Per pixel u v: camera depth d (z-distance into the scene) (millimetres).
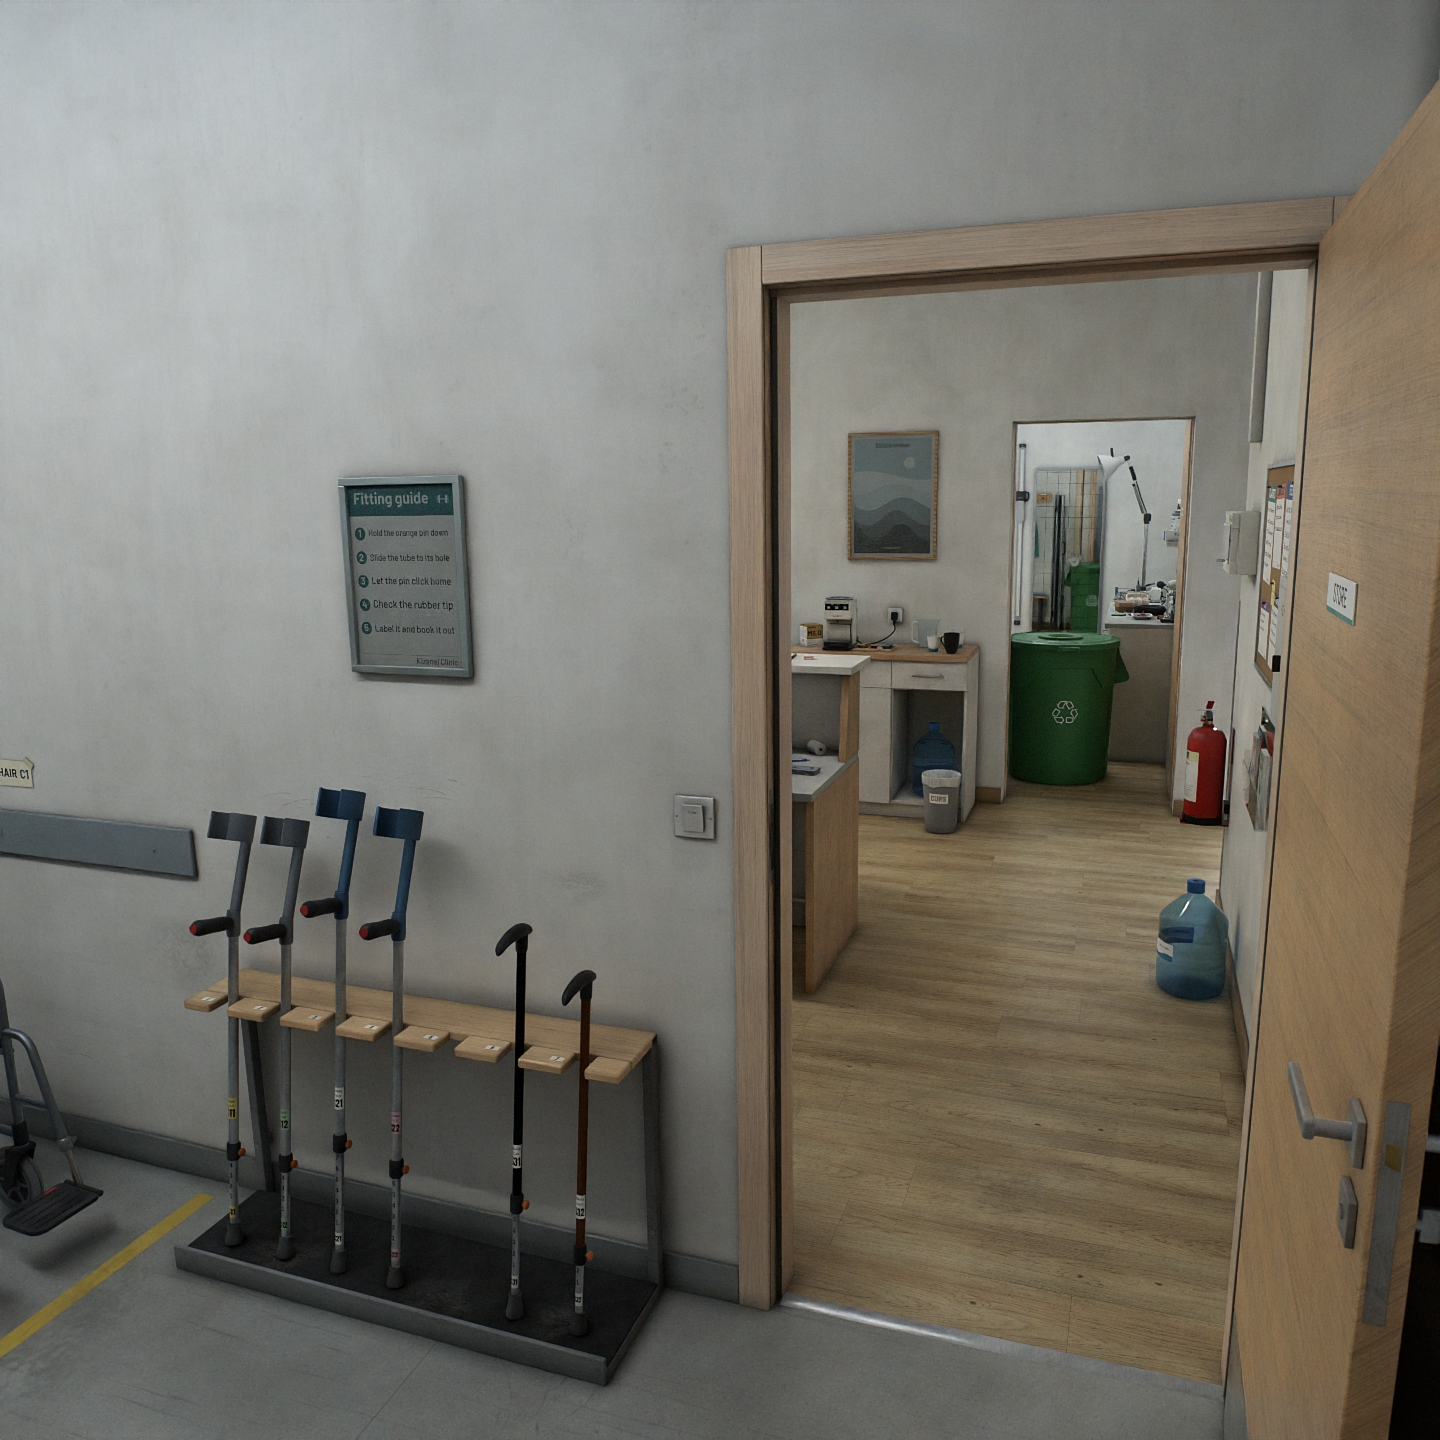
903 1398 2249
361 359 2424
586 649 2369
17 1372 2337
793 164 2052
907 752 6668
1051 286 5976
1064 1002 3997
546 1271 2588
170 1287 2597
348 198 2365
